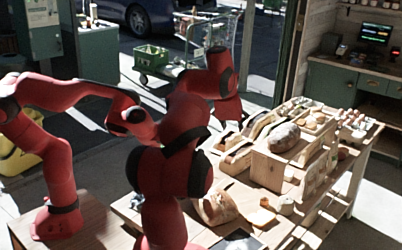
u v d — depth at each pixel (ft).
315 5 11.771
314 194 5.966
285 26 11.960
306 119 7.064
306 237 8.030
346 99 12.199
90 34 14.647
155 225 2.816
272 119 7.959
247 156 6.439
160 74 16.590
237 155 6.364
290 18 11.780
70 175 4.813
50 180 4.637
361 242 8.883
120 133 4.434
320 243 7.917
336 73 12.156
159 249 3.047
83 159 11.548
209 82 3.780
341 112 8.685
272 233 5.170
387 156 12.184
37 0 12.803
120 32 26.705
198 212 5.326
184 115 2.951
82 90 4.364
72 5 13.659
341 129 7.703
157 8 23.499
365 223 9.503
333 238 8.956
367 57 12.041
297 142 6.149
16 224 5.417
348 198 9.352
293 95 12.675
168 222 2.827
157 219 2.802
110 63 15.873
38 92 4.119
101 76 15.720
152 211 2.821
